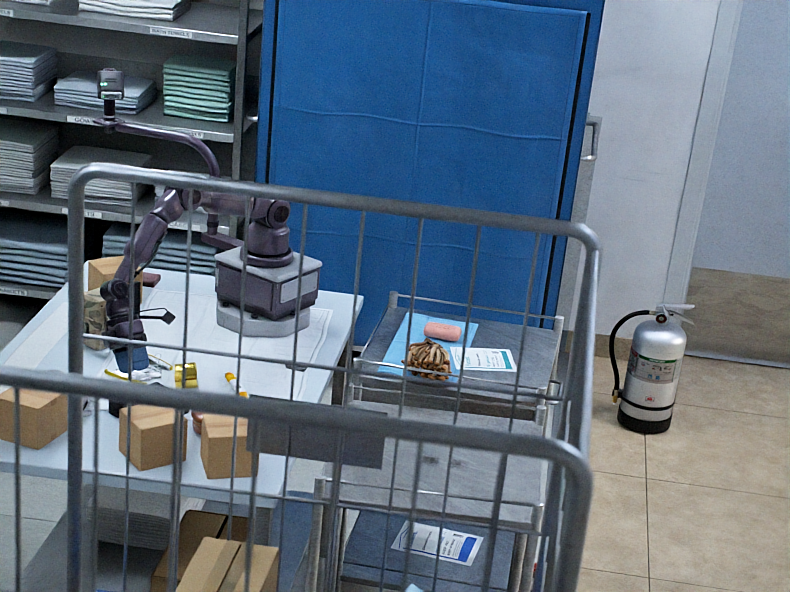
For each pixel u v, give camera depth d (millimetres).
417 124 4816
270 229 3655
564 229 2167
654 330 5060
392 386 3539
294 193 2200
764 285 5666
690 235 5502
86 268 4006
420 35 4699
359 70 4787
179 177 2214
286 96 4845
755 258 5627
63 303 3782
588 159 4865
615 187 5471
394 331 3799
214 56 5462
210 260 5358
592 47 4664
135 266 3297
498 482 1568
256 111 5041
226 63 5224
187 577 2326
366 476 3108
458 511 3010
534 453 1537
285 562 3888
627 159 5421
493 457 3230
